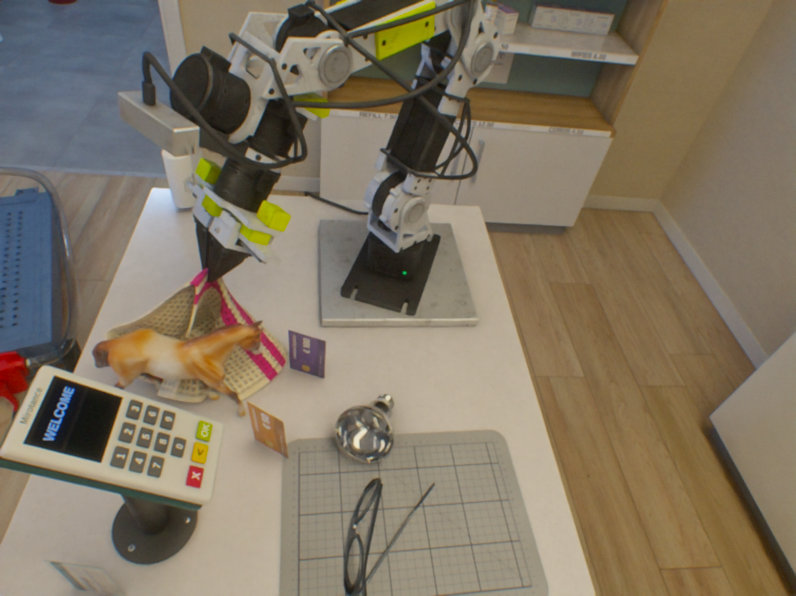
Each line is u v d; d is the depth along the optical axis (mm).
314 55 520
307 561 590
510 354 840
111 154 2644
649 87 2374
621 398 1970
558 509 670
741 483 1763
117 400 470
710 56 2292
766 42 2173
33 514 591
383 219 785
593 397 1959
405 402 753
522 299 2278
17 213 2003
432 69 714
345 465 674
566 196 2389
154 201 994
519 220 2470
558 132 2146
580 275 2436
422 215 810
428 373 794
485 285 945
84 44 3449
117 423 459
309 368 756
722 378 2102
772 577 1574
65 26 3600
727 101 2376
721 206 2392
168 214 973
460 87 700
